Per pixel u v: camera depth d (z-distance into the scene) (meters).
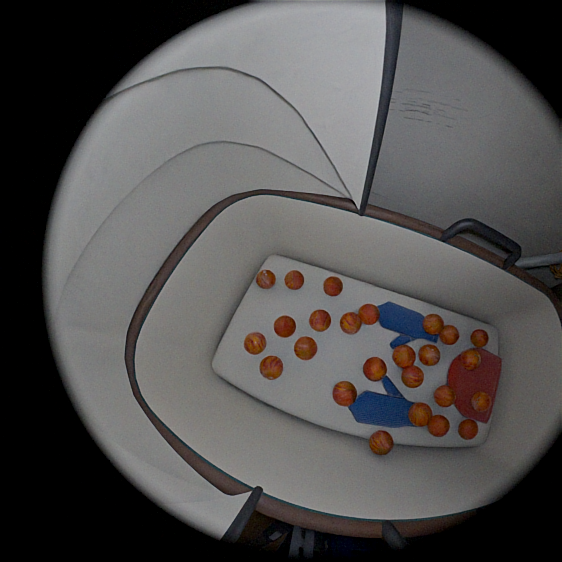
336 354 0.282
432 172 0.231
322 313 0.277
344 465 0.142
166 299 0.172
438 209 0.288
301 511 0.062
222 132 0.120
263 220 0.294
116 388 0.072
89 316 0.068
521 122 0.082
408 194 0.291
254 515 0.145
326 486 0.099
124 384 0.085
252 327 0.302
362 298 0.334
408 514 0.056
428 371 0.262
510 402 0.178
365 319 0.279
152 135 0.062
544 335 0.163
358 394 0.248
